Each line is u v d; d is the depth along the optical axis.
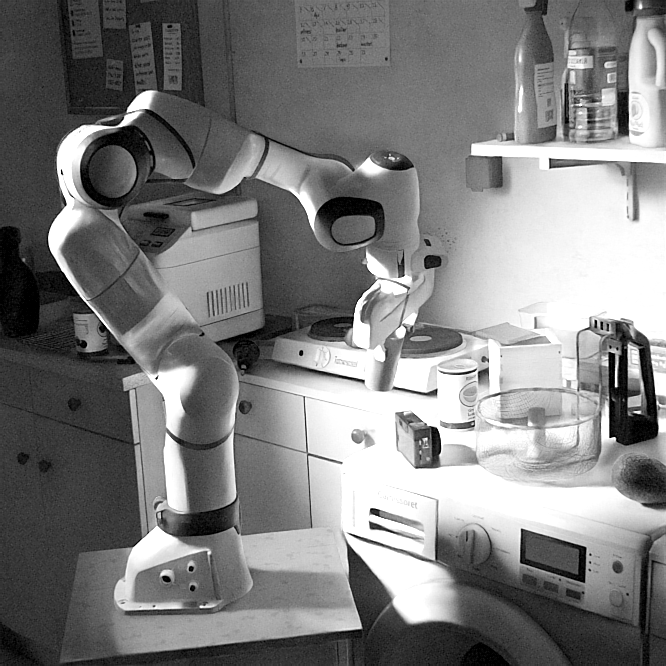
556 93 2.546
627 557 1.826
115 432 2.864
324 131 3.023
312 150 3.064
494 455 2.053
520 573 1.967
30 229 4.021
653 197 2.437
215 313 2.959
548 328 2.458
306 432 2.686
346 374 2.649
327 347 2.701
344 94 2.954
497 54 2.628
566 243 2.599
